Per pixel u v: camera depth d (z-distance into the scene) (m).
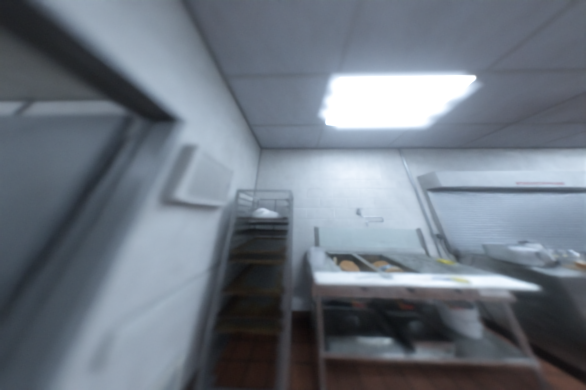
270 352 1.000
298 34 0.821
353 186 1.894
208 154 0.795
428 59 0.942
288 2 0.698
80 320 0.369
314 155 2.131
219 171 0.913
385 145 2.074
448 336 0.871
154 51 0.562
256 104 1.340
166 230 0.622
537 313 0.994
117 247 0.444
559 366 0.910
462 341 0.915
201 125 0.841
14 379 0.316
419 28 0.788
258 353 0.992
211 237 0.952
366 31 0.804
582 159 1.983
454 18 0.747
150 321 0.539
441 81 1.087
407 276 0.930
